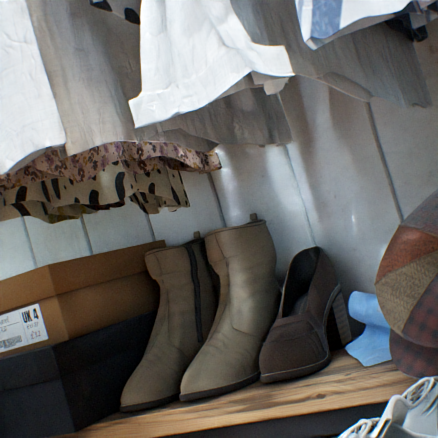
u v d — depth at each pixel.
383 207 1.073
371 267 1.091
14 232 1.449
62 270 1.037
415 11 0.505
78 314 1.045
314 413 0.850
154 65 0.576
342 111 1.089
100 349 1.050
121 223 1.315
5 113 0.651
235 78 0.540
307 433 0.857
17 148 0.648
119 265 1.140
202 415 0.914
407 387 0.779
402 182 1.055
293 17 0.649
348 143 1.090
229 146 1.190
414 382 0.775
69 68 0.702
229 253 1.061
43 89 0.641
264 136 0.972
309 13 0.514
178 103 0.570
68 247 1.382
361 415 0.821
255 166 1.170
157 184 1.059
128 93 0.783
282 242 1.159
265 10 0.604
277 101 1.047
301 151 1.128
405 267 0.779
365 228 1.089
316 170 1.119
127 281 1.152
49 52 0.678
